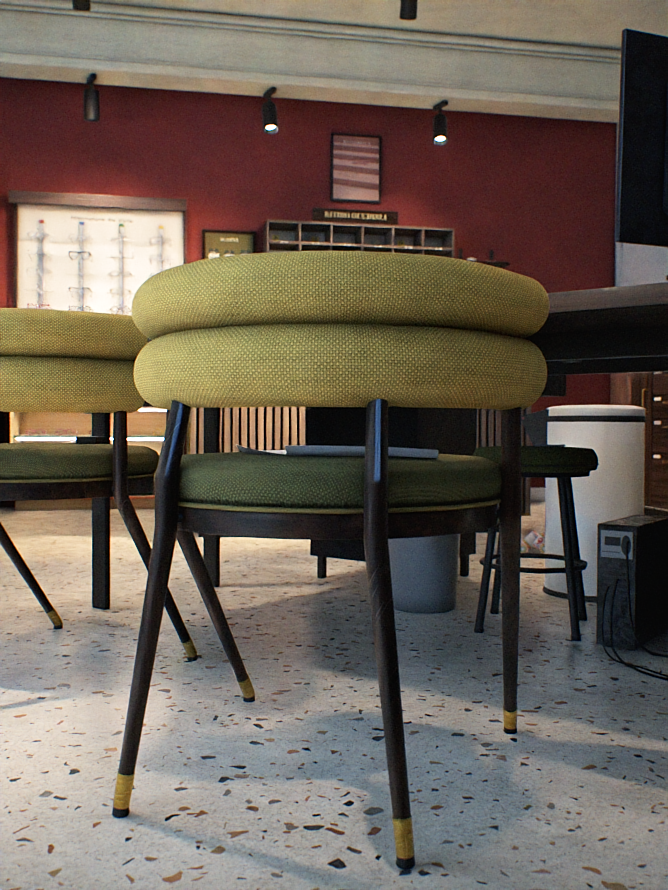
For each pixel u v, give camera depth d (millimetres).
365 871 1039
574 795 1257
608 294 1357
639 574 2069
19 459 1669
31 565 3304
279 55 5318
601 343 1636
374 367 1085
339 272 1078
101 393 1699
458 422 3005
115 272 5749
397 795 1050
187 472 1186
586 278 6374
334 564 3366
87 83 5254
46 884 1005
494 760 1388
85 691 1738
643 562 2092
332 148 5992
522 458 2177
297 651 2057
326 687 1773
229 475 1137
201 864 1053
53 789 1268
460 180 6185
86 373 1683
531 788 1281
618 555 2074
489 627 2315
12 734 1494
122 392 1723
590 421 2657
